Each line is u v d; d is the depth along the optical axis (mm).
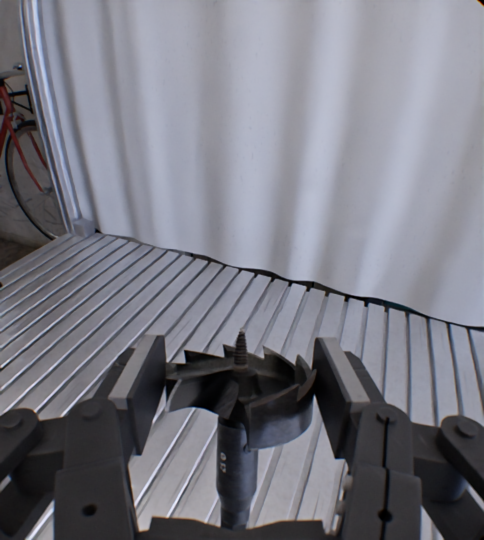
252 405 92
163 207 701
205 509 310
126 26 513
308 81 458
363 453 63
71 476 51
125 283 642
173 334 524
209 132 571
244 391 112
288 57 456
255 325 546
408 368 485
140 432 87
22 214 2112
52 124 671
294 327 561
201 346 503
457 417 71
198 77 528
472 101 389
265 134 534
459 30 349
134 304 586
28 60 583
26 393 420
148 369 96
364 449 64
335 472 344
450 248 498
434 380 456
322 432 386
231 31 457
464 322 548
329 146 504
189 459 355
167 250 1756
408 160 465
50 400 418
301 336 526
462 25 344
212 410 117
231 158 571
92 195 770
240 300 621
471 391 431
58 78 640
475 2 315
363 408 76
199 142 594
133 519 56
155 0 476
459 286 519
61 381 438
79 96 633
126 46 534
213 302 598
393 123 442
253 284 646
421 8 349
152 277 661
